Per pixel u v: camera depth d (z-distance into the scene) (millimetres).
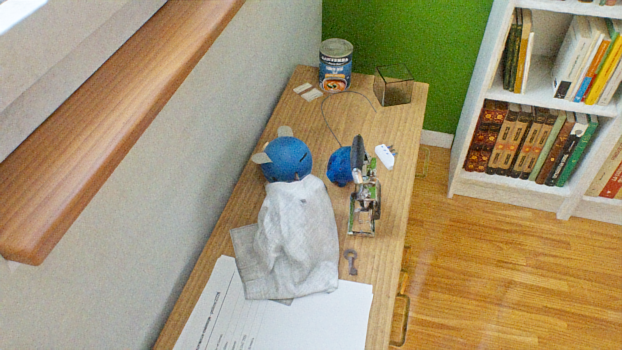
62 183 522
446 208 1697
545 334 1370
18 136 557
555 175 1570
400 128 1174
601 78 1298
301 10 1378
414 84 1304
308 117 1201
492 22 1412
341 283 867
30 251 462
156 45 722
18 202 503
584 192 1558
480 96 1402
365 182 848
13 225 482
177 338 794
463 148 1554
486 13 1507
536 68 1492
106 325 669
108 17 656
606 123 1406
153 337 823
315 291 845
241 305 835
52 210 496
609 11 1159
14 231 477
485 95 1403
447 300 1443
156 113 637
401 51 1675
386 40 1660
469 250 1571
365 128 1173
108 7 652
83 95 634
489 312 1417
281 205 835
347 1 1595
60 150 559
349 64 1232
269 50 1157
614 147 1429
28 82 541
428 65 1688
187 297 847
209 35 752
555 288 1475
